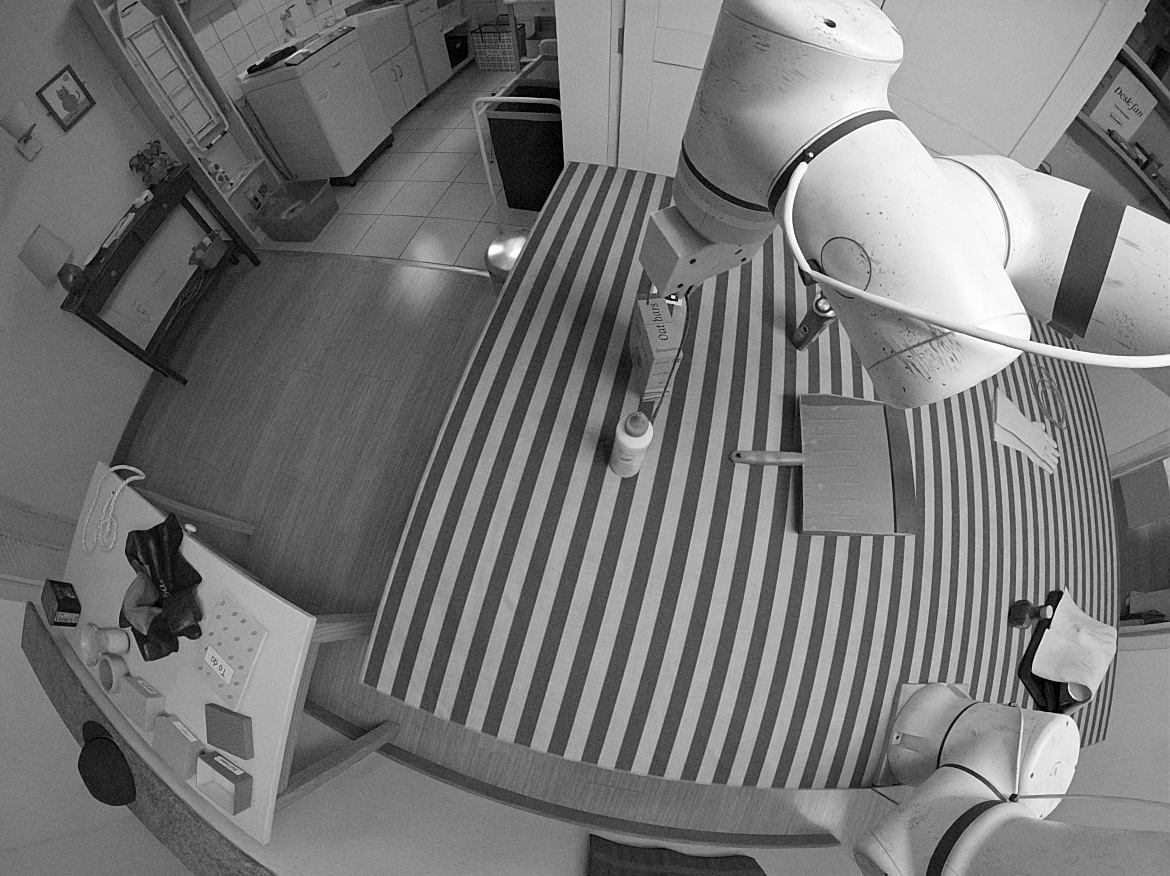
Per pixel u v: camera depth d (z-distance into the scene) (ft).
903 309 0.478
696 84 2.587
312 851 1.559
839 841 2.756
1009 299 0.399
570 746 1.698
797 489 2.152
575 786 3.441
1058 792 0.582
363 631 2.723
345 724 3.560
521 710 1.771
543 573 2.029
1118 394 2.751
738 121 0.586
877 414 2.099
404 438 4.935
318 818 1.929
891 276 0.489
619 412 2.344
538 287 2.693
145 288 4.650
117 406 4.602
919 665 1.719
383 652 1.870
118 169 3.250
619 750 1.684
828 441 2.172
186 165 3.938
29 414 2.836
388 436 4.949
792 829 3.055
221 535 4.452
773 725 1.687
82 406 3.862
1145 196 1.756
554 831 2.861
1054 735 0.705
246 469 4.811
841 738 1.617
